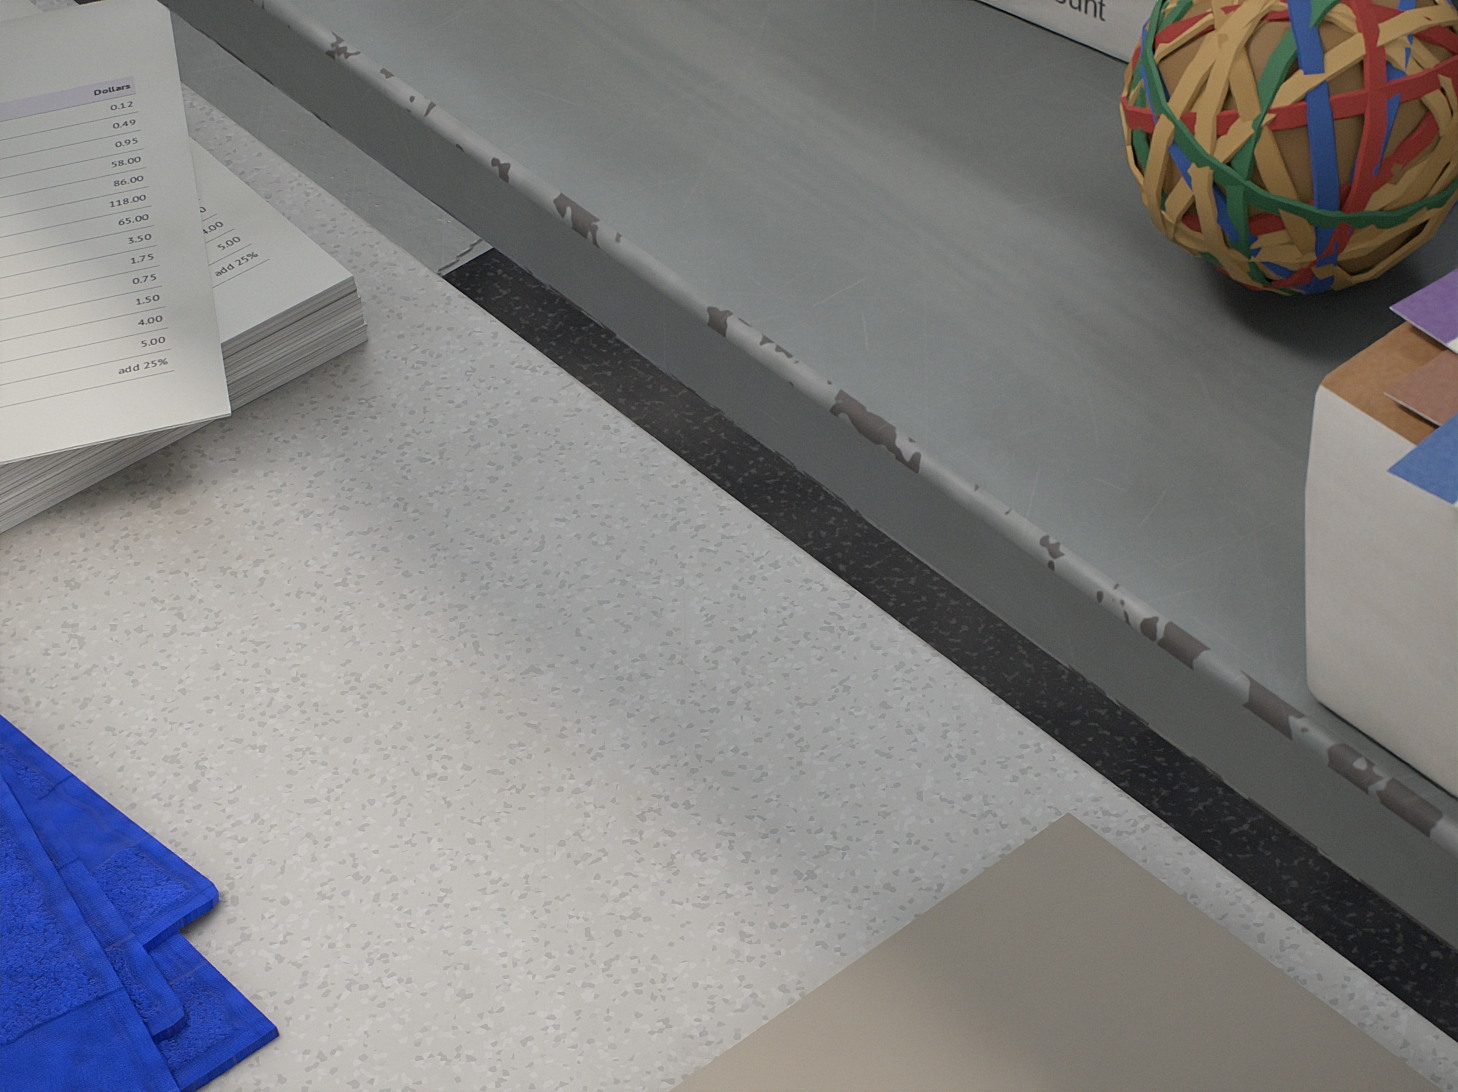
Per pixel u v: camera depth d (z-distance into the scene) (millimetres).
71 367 1323
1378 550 519
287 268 1354
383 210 2962
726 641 1224
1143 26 609
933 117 674
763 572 1247
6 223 1393
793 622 1227
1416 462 493
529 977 1125
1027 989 1081
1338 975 1089
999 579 602
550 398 1329
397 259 1400
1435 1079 1056
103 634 1263
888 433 611
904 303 636
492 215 693
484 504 1290
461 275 2877
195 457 1327
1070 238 643
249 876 1170
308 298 1339
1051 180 656
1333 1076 1044
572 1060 1099
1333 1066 1047
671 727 1198
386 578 1267
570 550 1267
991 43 690
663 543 1264
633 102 689
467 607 1251
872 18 700
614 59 700
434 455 1313
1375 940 2273
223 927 1155
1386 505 512
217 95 3109
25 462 1300
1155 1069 1053
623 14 711
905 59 689
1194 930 1090
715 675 1213
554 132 685
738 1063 1073
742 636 1225
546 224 675
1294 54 584
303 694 1229
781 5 707
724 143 676
